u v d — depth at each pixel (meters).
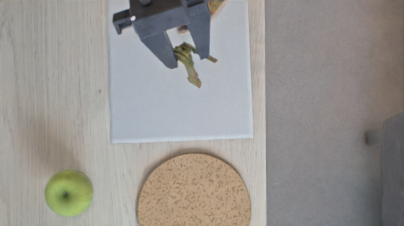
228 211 1.273
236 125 1.288
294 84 2.042
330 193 2.032
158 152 1.286
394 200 1.567
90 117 1.287
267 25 2.048
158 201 1.273
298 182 2.033
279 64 2.044
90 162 1.284
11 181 1.282
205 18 1.023
